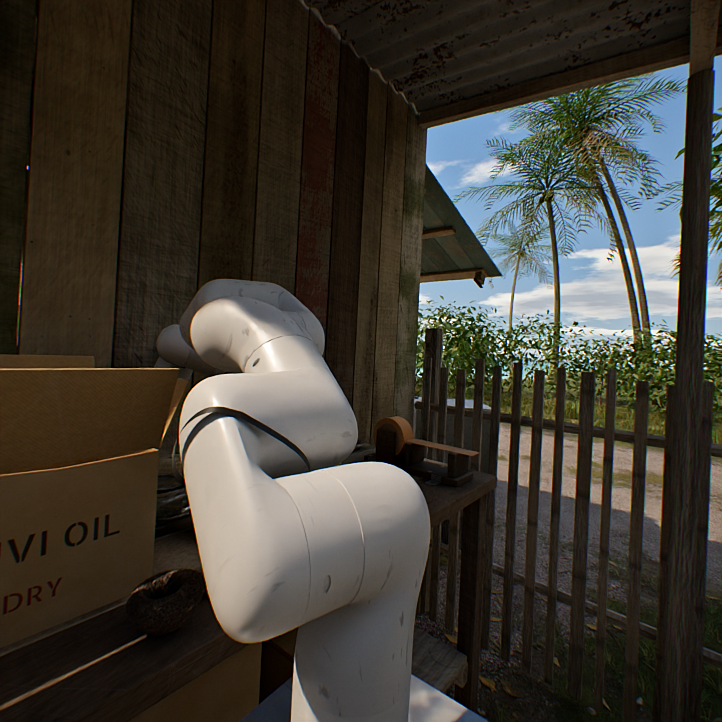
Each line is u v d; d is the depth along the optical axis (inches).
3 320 27.54
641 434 49.18
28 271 28.52
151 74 34.54
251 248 42.97
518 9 44.04
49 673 14.81
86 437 17.42
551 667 54.56
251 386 12.54
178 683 15.73
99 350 32.13
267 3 43.57
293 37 46.47
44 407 15.76
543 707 51.89
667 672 43.27
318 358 15.99
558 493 54.85
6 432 15.17
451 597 64.39
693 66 42.90
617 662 60.34
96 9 31.22
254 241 43.28
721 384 312.19
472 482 39.65
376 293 60.35
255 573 8.78
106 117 31.99
